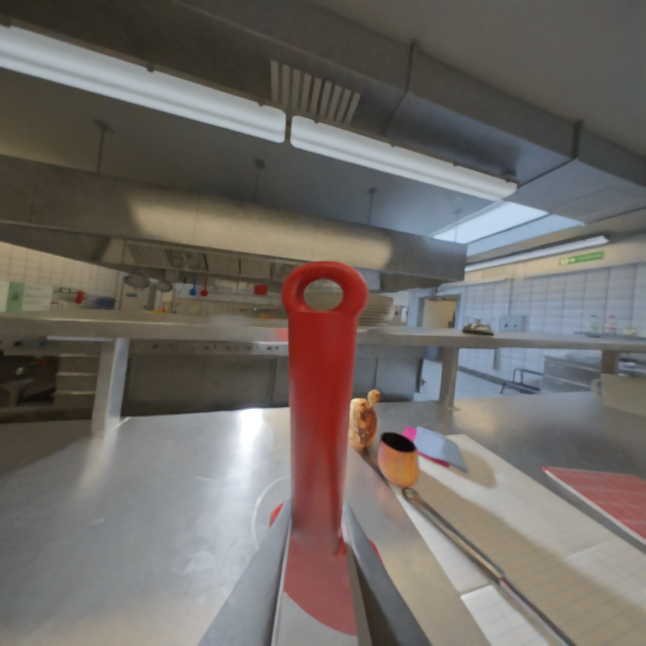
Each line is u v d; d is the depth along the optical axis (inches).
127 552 8.60
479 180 43.65
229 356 61.86
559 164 44.50
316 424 2.53
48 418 53.28
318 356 2.28
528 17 28.83
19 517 9.67
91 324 11.51
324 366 2.30
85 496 10.90
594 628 7.30
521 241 87.64
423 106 34.26
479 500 12.25
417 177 43.67
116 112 47.73
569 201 57.18
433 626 7.09
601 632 7.21
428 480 13.51
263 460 14.33
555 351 90.60
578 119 42.37
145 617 6.87
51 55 25.90
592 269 82.64
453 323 198.23
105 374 16.16
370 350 73.93
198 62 30.14
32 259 104.88
